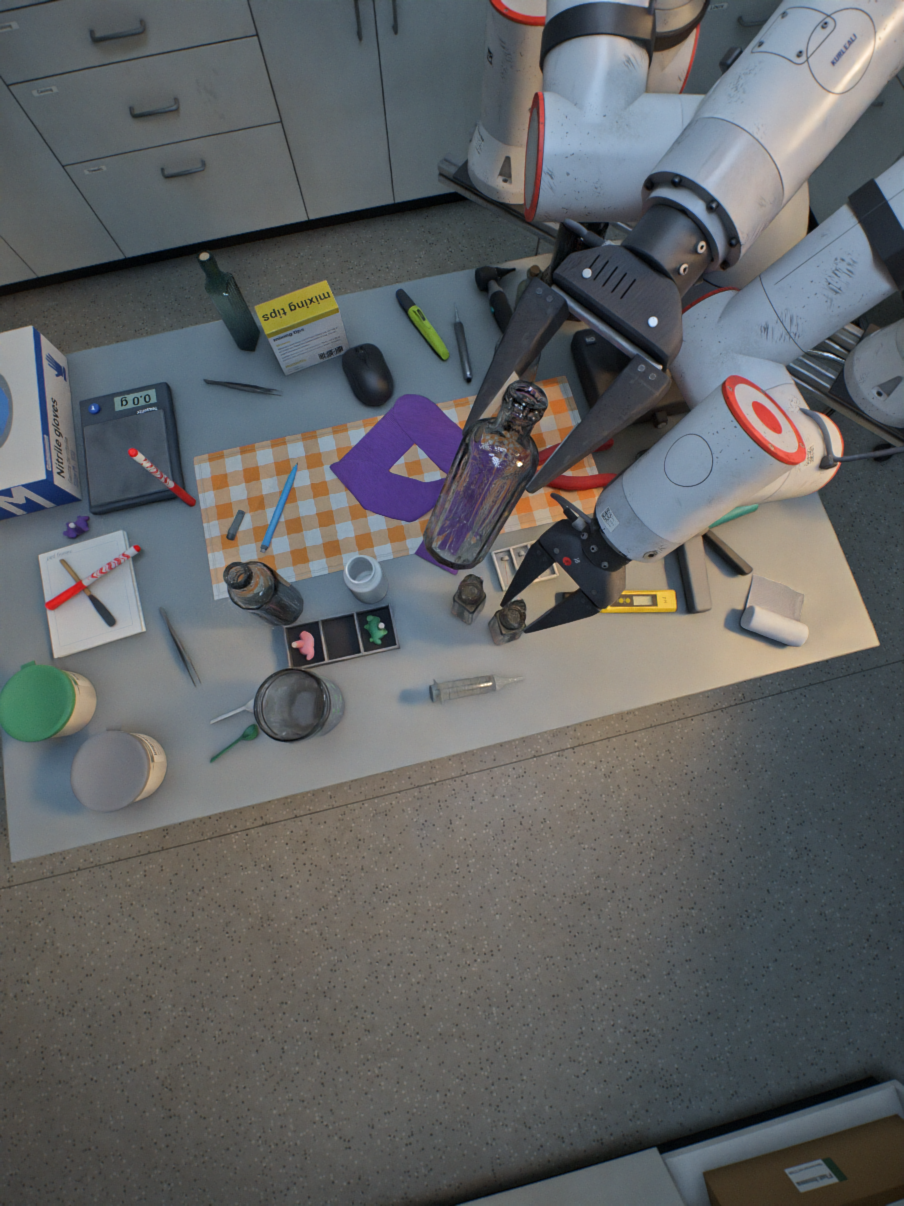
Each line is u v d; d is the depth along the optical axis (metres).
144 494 0.707
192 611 0.695
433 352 0.777
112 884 1.413
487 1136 1.292
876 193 0.350
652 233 0.313
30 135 1.330
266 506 0.724
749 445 0.342
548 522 0.721
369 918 1.398
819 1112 1.202
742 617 0.688
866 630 0.691
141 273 1.825
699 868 1.425
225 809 0.643
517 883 1.417
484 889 1.414
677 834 1.444
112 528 0.719
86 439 0.721
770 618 0.663
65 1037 1.334
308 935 1.389
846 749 1.491
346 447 0.744
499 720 0.666
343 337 0.745
